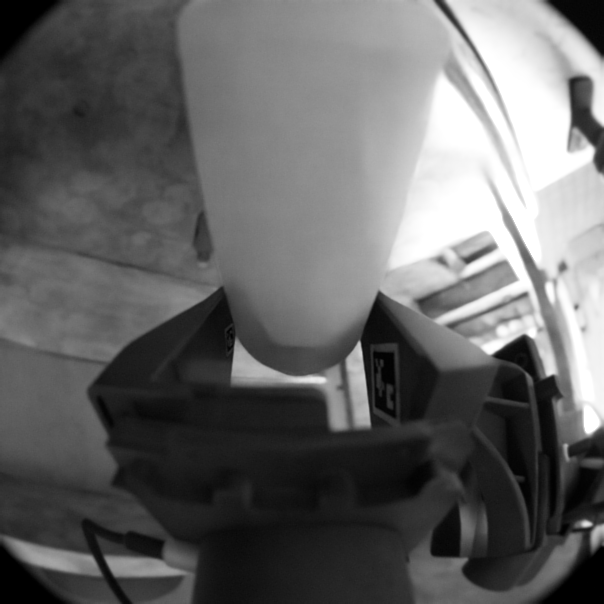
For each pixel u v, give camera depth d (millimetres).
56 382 415
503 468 79
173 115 275
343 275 64
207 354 91
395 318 88
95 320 477
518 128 316
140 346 71
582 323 2160
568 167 366
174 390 54
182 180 380
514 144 271
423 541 442
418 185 431
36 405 362
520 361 165
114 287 529
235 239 60
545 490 68
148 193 389
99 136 267
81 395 445
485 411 108
